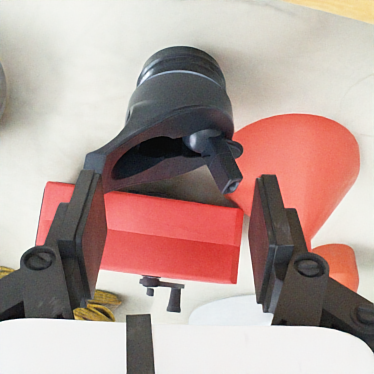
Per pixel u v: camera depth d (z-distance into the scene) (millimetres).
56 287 117
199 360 91
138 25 219
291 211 155
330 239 382
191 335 98
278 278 129
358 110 261
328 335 98
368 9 151
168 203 288
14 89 254
